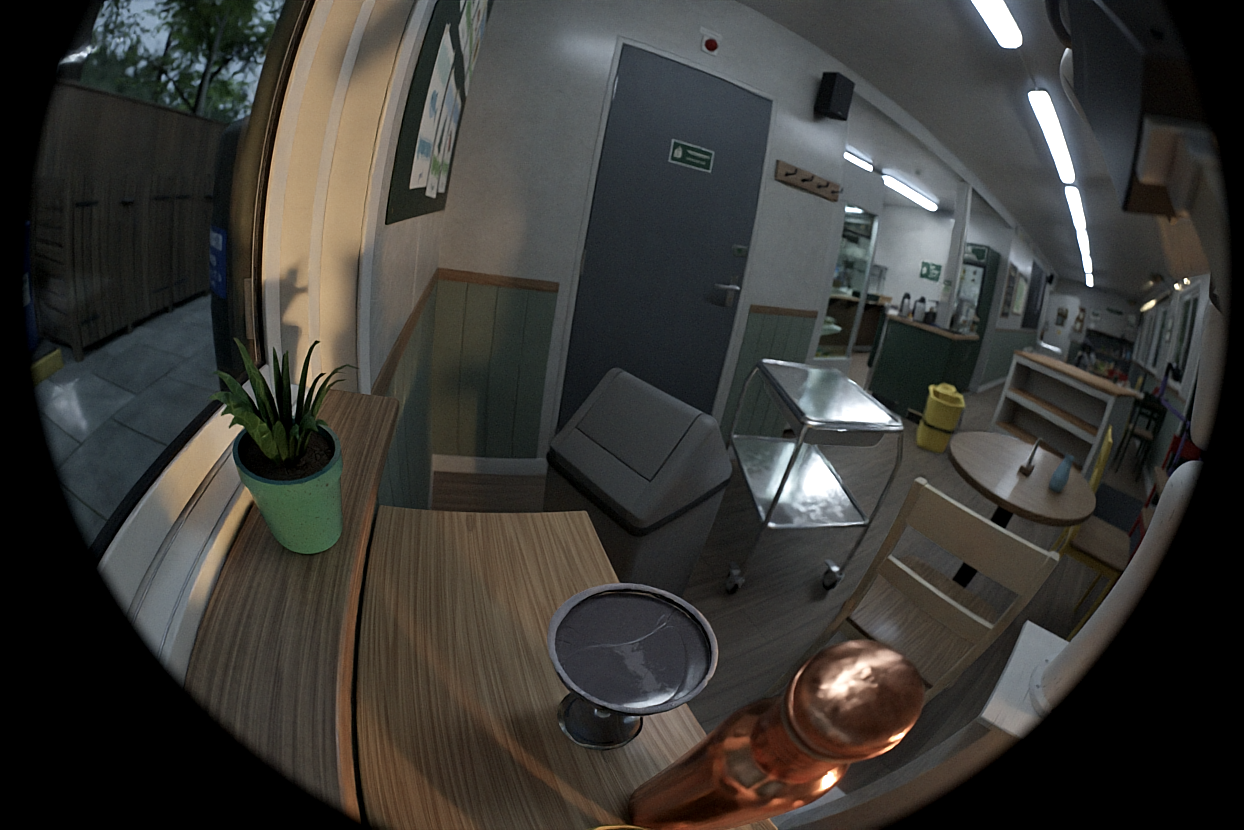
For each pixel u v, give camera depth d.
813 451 1.621
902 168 3.665
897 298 5.566
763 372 1.505
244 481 0.139
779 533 1.510
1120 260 2.642
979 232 4.221
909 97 2.076
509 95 1.424
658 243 1.764
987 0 0.824
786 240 2.031
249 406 0.167
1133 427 1.278
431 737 0.137
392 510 0.419
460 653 0.245
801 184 1.984
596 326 1.729
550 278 1.619
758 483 1.337
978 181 2.969
